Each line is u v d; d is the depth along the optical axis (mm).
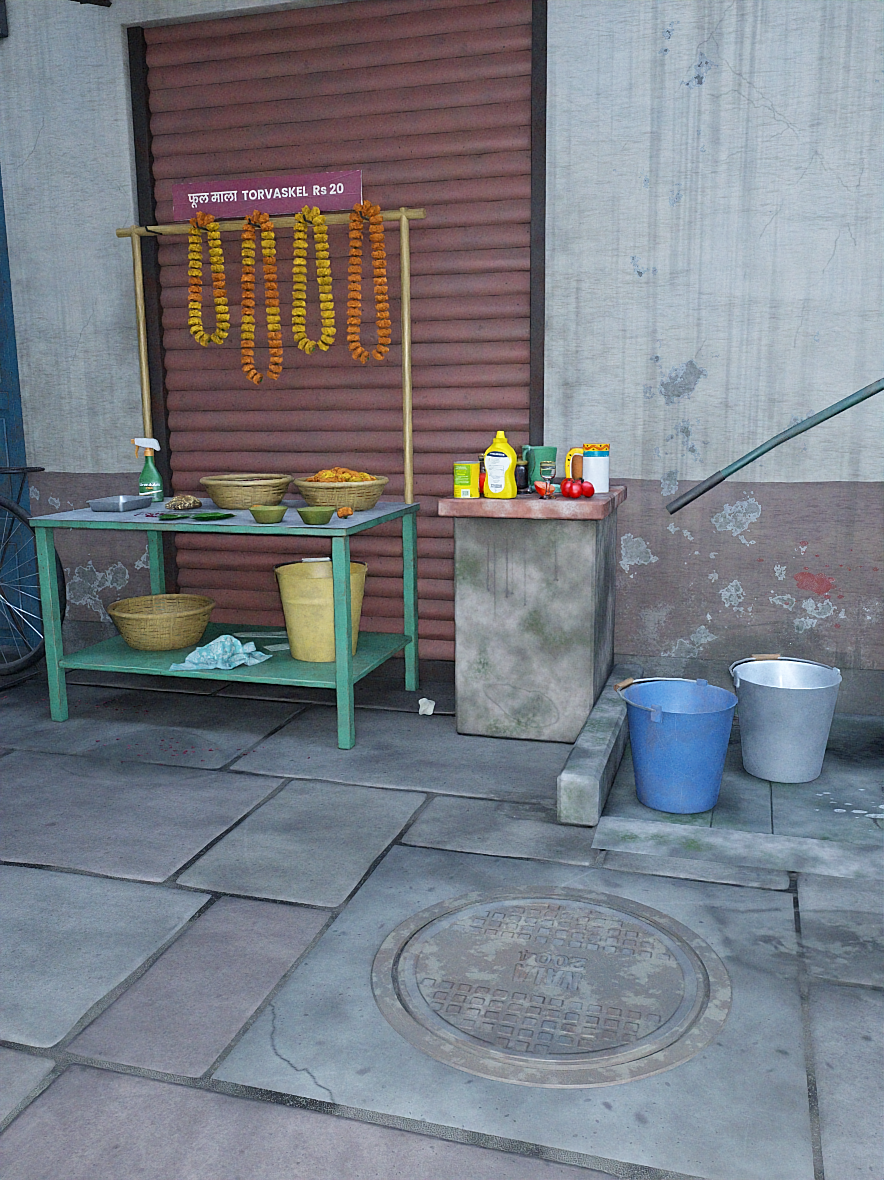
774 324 3124
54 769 2886
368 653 3331
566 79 3166
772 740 2672
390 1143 1431
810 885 2163
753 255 3105
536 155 3266
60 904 2117
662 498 3317
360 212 3244
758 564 3269
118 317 3762
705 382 3213
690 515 3302
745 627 3317
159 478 3610
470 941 1961
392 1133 1451
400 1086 1549
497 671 3059
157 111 3645
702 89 3061
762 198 3069
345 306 3574
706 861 2278
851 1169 1375
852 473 3139
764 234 3085
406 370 3397
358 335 3373
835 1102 1505
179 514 3233
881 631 3199
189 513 3258
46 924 2037
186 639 3399
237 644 3283
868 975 1830
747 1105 1500
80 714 3385
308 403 3671
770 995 1771
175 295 3743
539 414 3416
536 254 3323
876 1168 1376
